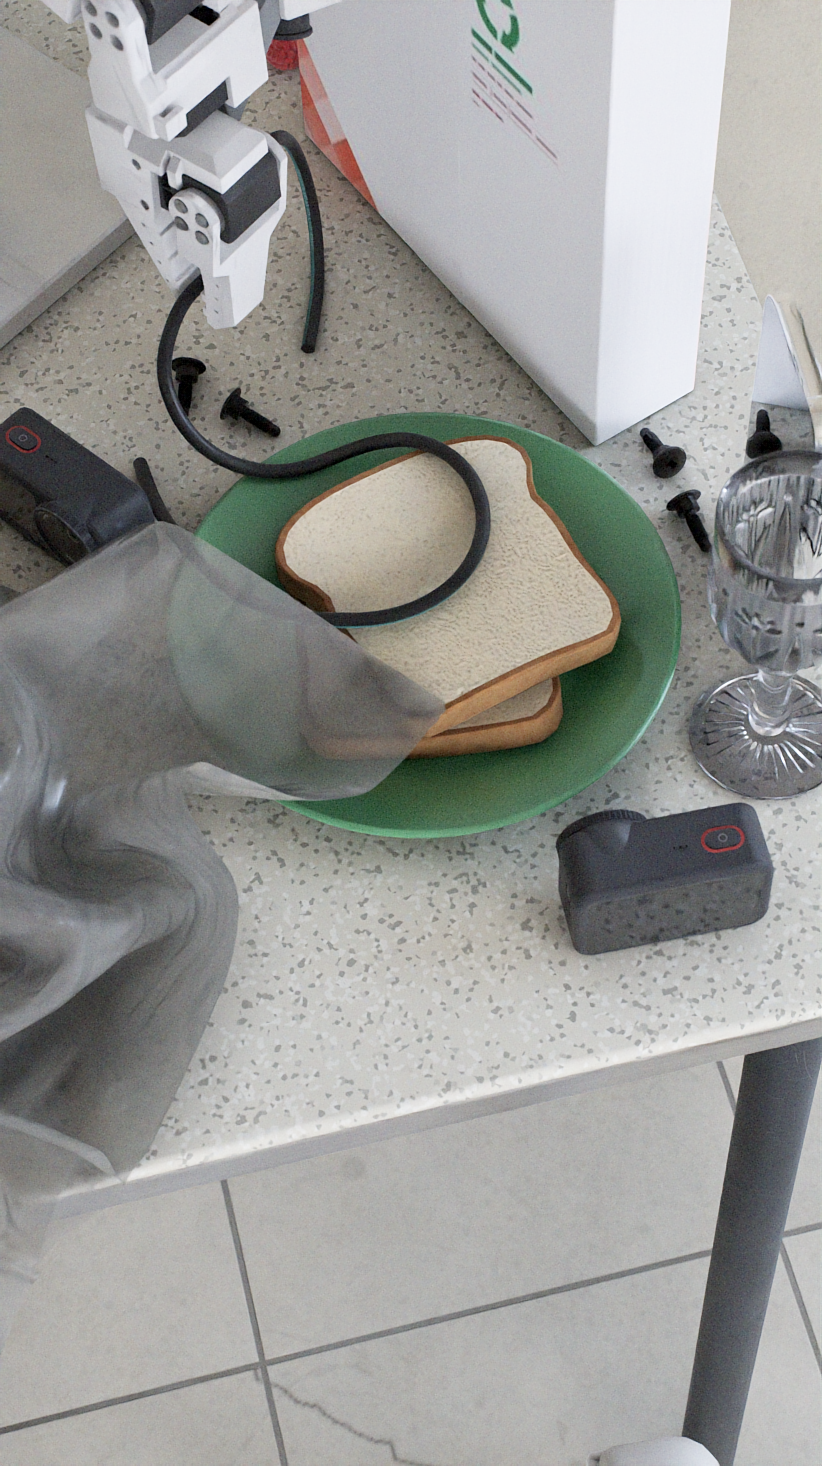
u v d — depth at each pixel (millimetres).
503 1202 1734
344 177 1203
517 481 1067
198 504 1109
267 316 1162
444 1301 1701
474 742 1026
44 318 1164
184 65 962
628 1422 1658
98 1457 1655
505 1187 1740
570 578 1045
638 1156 1749
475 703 1019
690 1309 1694
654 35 944
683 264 1059
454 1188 1740
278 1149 964
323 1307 1701
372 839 1023
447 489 1068
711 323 1154
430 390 1138
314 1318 1697
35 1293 1711
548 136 1011
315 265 1165
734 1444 1558
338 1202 1737
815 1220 1723
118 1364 1685
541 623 1034
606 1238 1720
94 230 1171
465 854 1019
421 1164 1750
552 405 1132
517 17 984
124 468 1120
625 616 1057
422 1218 1730
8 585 1090
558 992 987
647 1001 984
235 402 1123
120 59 947
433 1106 968
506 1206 1733
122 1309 1704
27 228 1172
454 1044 977
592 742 1023
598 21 935
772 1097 1156
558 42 967
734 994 985
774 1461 1643
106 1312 1703
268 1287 1709
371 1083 970
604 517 1079
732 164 1548
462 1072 971
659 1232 1721
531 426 1127
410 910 1007
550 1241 1720
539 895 1009
